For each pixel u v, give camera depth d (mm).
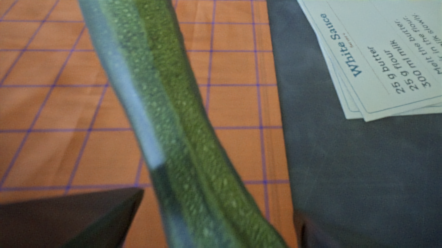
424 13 299
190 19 274
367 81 232
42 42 243
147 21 103
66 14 269
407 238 159
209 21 274
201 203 78
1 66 224
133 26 100
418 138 201
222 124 200
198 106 97
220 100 213
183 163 84
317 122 206
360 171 183
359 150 193
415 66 246
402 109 215
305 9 292
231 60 241
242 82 226
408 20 289
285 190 172
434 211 169
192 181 82
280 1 303
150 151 87
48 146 182
